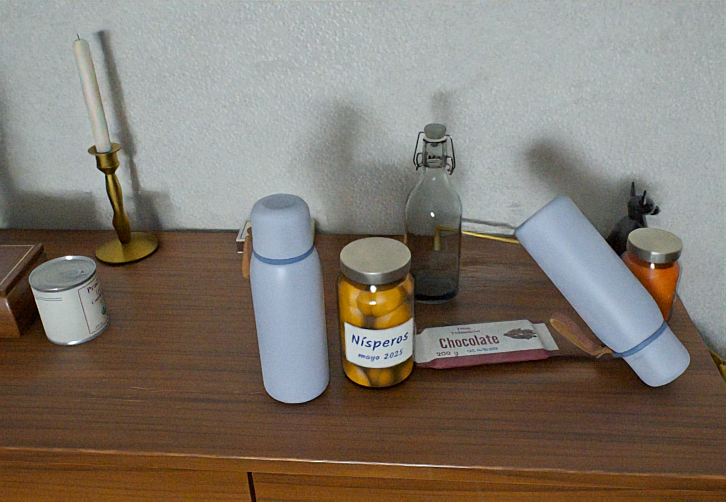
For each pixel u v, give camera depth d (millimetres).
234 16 927
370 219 1066
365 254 722
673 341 734
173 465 701
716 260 1057
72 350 838
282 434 712
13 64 984
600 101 948
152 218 1094
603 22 896
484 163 1006
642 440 694
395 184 1033
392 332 723
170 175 1054
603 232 1048
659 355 727
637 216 944
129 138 1028
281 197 671
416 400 750
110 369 806
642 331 726
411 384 773
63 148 1044
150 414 741
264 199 667
